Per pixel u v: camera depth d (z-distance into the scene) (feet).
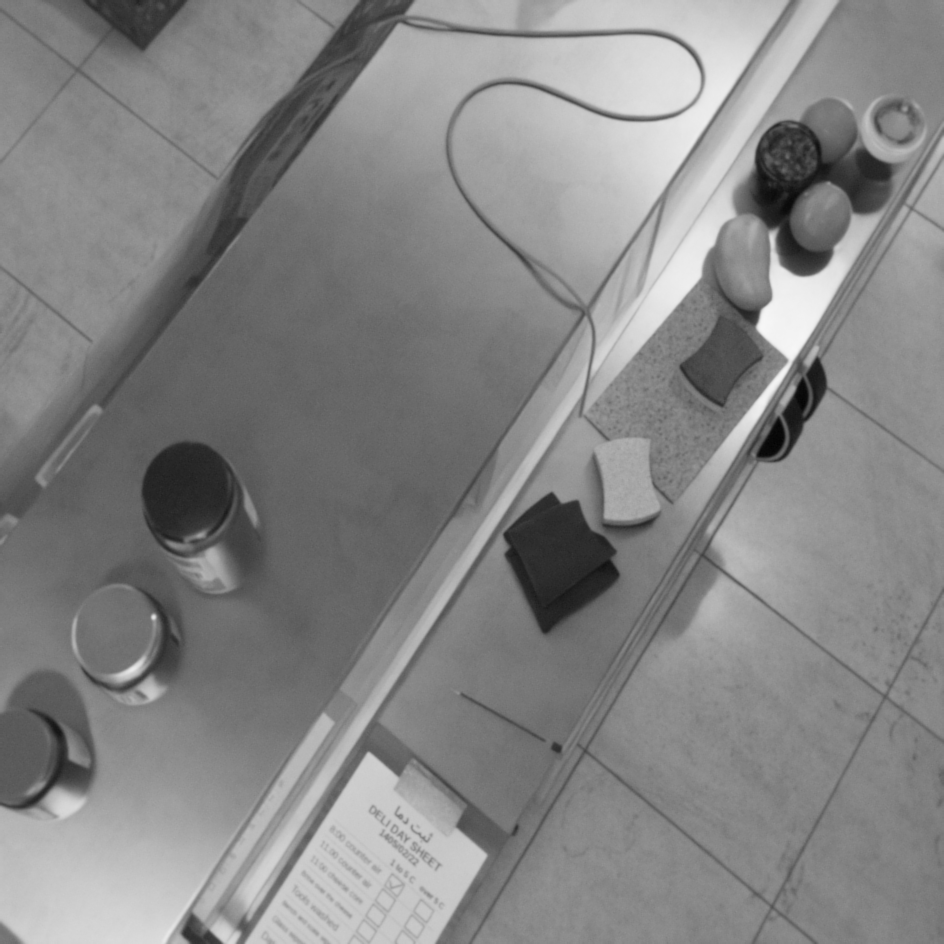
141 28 8.884
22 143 8.838
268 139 8.841
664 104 4.355
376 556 3.911
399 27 4.448
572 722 4.813
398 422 4.034
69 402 8.297
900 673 7.771
